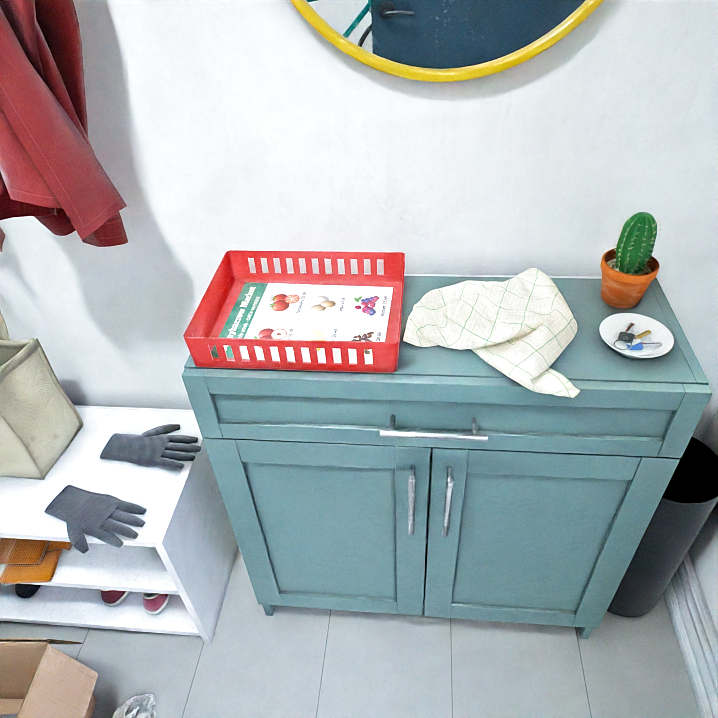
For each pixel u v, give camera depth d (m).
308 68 0.920
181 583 1.261
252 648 1.445
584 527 1.106
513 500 1.072
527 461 0.985
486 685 1.359
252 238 1.132
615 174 0.985
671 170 0.972
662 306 1.004
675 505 1.156
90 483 1.274
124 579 1.339
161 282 1.223
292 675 1.394
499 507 1.090
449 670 1.387
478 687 1.357
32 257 1.211
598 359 0.911
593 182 0.998
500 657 1.404
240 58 0.920
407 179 1.025
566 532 1.122
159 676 1.405
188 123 0.996
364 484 1.082
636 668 1.372
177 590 1.313
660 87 0.891
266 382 0.919
